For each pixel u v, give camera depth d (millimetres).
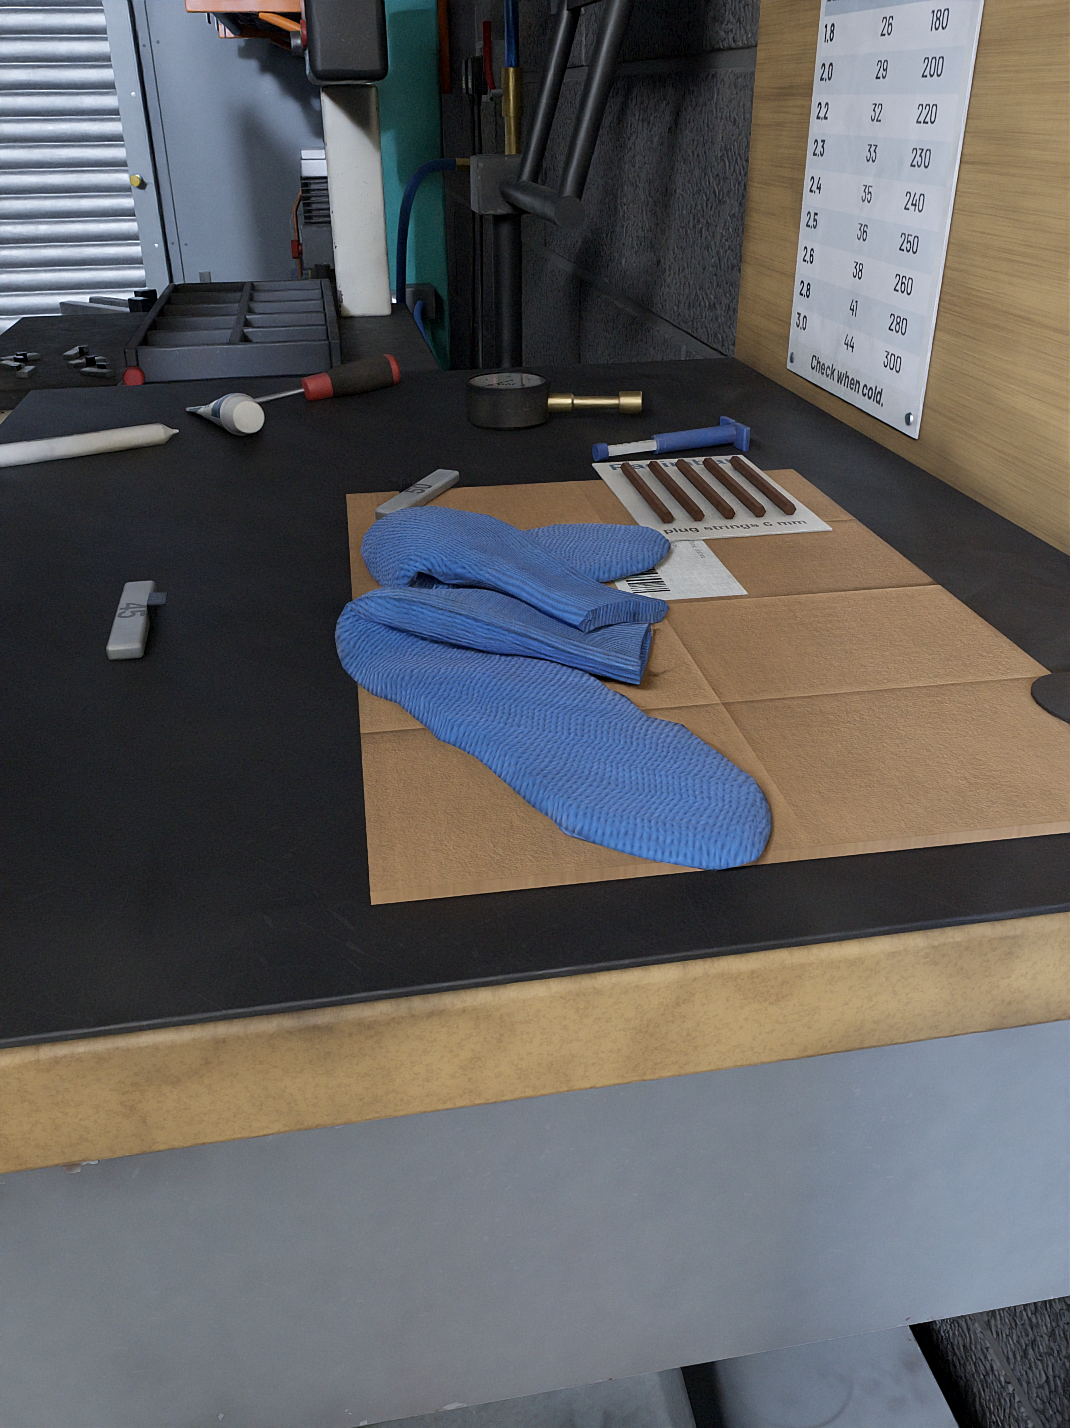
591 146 932
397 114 2133
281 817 331
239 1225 299
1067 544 512
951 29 561
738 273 934
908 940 287
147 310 2210
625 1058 287
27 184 3734
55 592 483
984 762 345
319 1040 267
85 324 1530
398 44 2082
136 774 352
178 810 334
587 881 301
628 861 303
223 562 513
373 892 292
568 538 497
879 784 335
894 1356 687
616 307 1322
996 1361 689
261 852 315
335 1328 324
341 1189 299
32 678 412
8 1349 305
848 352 701
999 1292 375
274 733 374
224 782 348
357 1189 300
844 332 704
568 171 938
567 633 398
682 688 390
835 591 465
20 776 352
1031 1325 642
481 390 699
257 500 592
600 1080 289
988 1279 370
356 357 1319
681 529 528
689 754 335
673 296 1109
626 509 559
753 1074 306
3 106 3624
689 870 305
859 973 288
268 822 328
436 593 386
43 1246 290
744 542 517
